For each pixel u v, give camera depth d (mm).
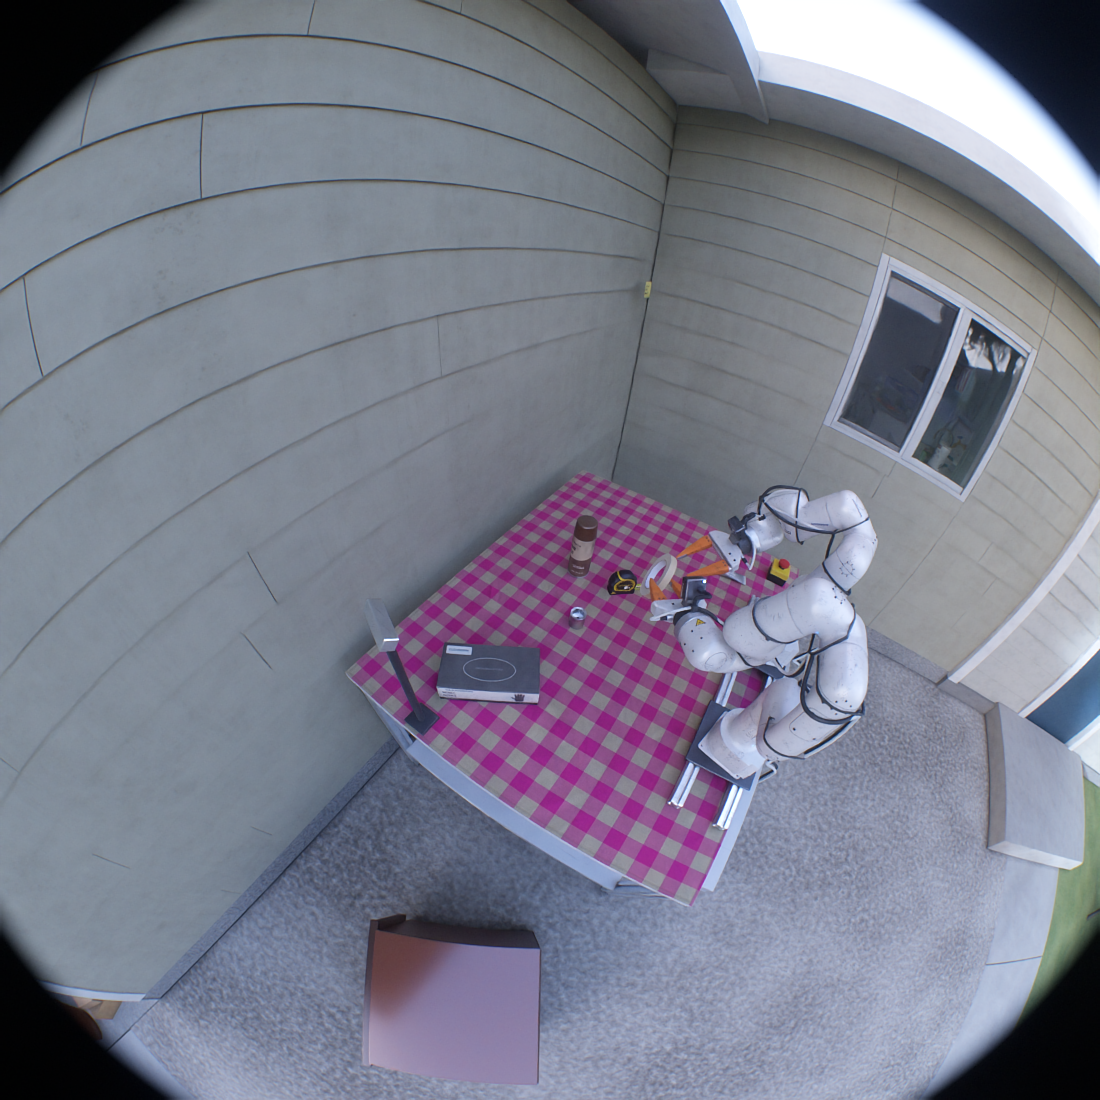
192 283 322
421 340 769
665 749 844
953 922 670
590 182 907
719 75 604
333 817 1228
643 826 710
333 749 1094
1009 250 517
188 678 559
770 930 961
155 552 446
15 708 193
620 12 388
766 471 1896
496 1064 418
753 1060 488
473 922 1019
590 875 1025
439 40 288
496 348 990
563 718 890
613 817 725
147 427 368
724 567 870
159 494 422
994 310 746
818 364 1443
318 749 1018
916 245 840
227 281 367
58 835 219
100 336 237
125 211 164
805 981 741
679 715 910
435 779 1420
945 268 811
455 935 819
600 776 792
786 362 1525
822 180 907
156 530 438
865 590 1887
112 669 400
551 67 496
